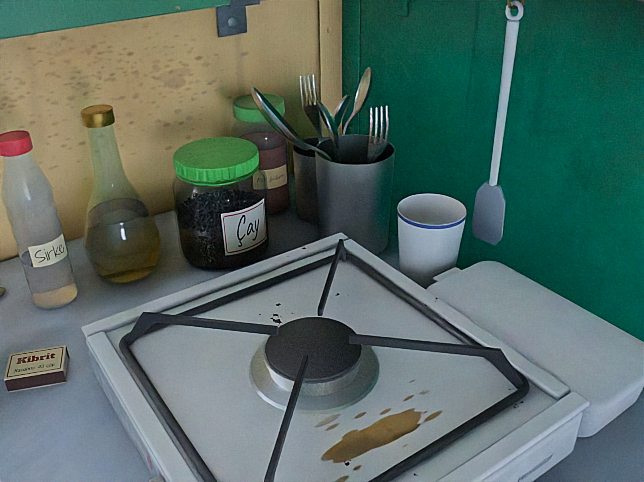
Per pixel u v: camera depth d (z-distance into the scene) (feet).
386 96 2.914
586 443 1.672
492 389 1.564
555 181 2.265
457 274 2.082
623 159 2.014
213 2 2.473
